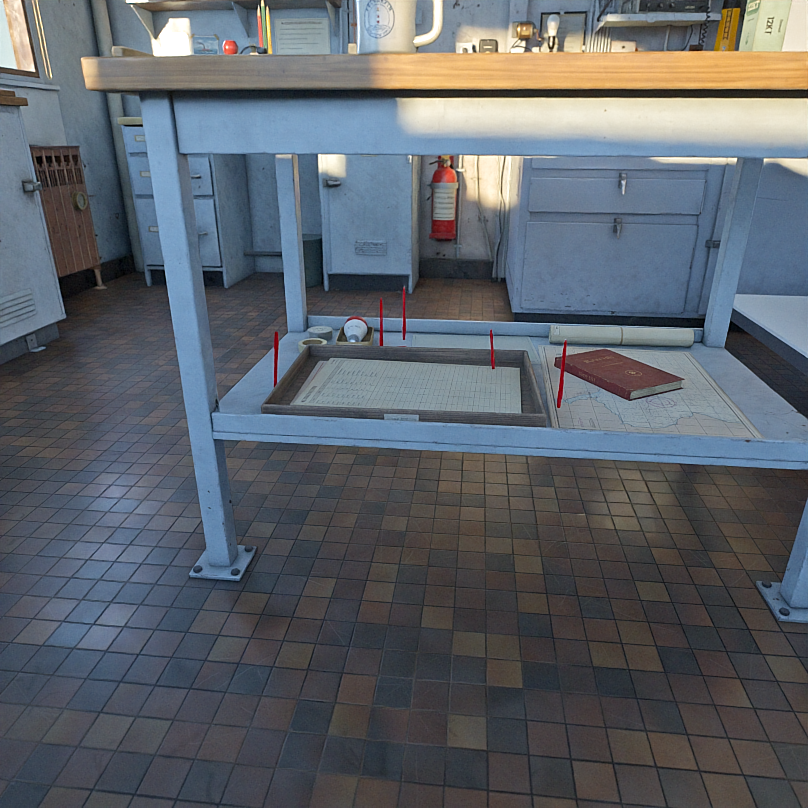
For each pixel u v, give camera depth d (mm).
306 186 3644
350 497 1435
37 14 2944
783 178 2418
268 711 896
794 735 862
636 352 1485
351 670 966
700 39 2849
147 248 3390
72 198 3028
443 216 3471
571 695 924
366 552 1244
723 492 1462
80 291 3334
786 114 803
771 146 819
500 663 981
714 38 3143
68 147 2981
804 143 813
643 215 2539
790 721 883
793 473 1547
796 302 2217
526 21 3108
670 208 2509
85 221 3149
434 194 3451
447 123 850
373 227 3218
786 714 894
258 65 793
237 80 803
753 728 872
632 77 755
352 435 1046
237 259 3569
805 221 2470
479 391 1220
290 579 1166
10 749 837
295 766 817
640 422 1115
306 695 922
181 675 955
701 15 2812
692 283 2624
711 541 1282
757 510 1391
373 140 868
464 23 3234
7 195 2168
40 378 2138
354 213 3200
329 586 1148
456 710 899
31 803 768
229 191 3407
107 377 2149
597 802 774
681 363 1413
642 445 997
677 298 2646
